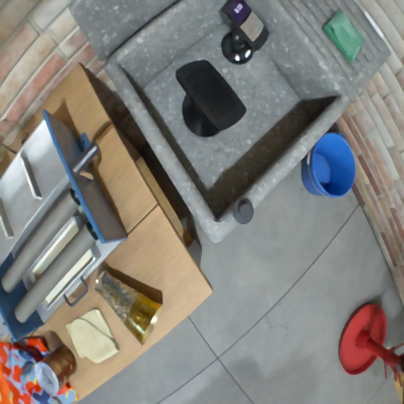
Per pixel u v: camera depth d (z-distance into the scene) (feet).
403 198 3.352
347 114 3.836
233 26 2.920
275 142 2.798
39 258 1.696
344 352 4.559
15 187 1.586
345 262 4.750
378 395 4.431
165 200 4.115
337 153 4.434
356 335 4.587
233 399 4.526
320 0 2.239
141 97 2.842
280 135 2.804
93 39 1.840
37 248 1.474
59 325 1.808
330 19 2.142
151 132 2.068
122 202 1.892
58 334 1.801
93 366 1.782
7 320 1.351
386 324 4.430
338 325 4.639
